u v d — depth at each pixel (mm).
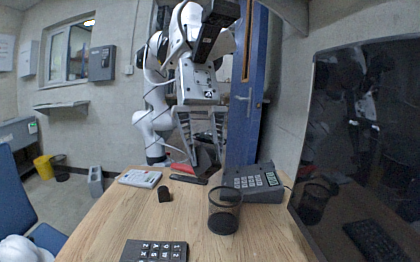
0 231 208
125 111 1556
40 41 1087
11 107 1136
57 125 1477
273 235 377
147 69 698
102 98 1479
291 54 671
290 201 325
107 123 1567
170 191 531
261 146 1089
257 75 737
